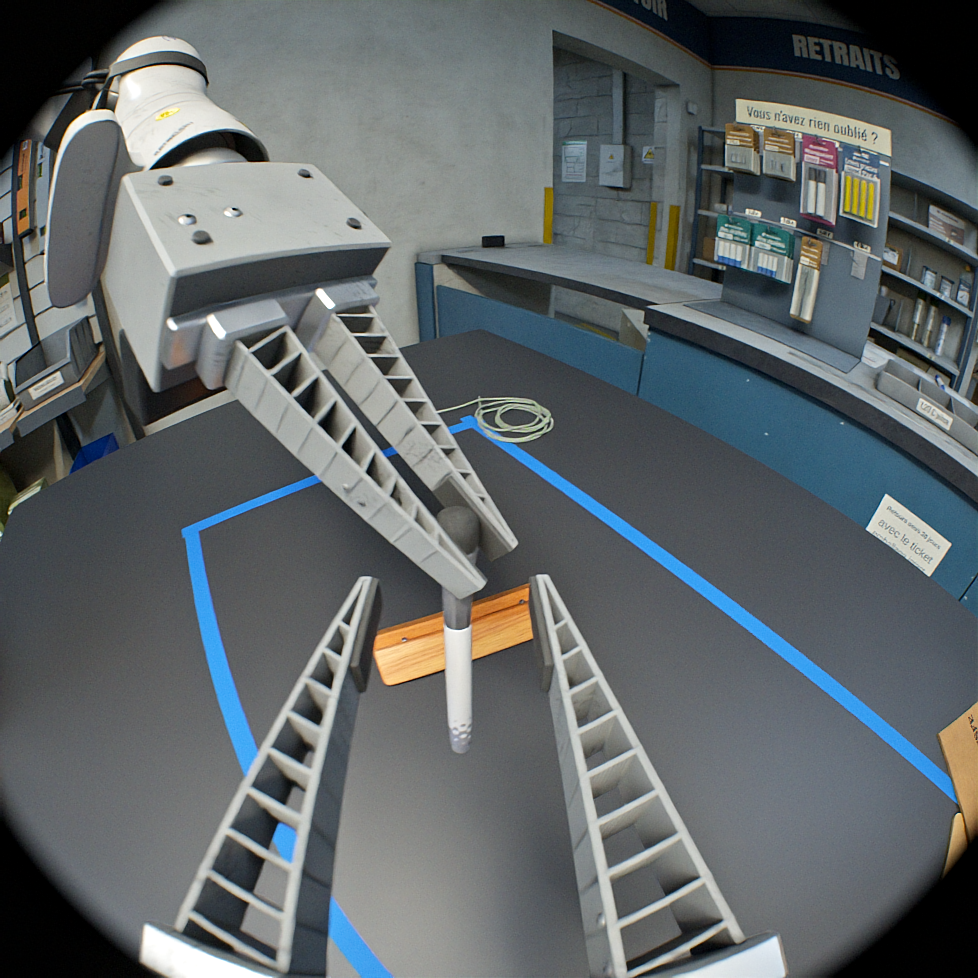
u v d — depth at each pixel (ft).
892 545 1.800
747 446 2.545
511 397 2.587
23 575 1.293
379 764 0.959
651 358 2.942
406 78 3.545
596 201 10.371
